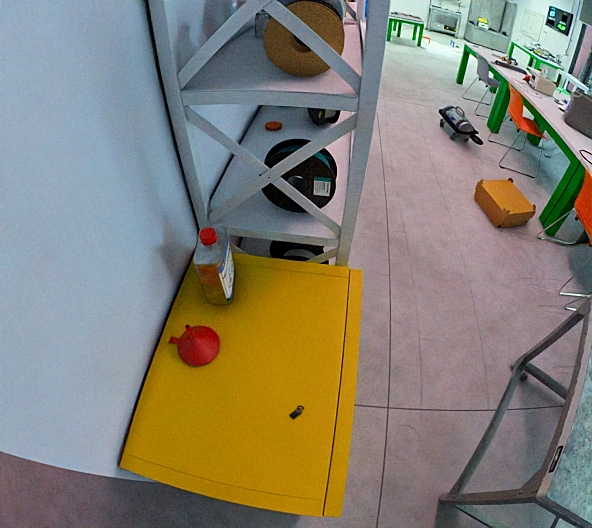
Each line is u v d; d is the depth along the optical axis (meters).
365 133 0.588
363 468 1.268
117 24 0.373
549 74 5.087
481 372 1.530
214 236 0.655
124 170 0.513
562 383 1.426
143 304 0.645
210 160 0.913
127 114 0.482
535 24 5.072
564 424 0.671
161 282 0.720
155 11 0.426
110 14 0.347
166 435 0.576
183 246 0.820
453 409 1.418
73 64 0.319
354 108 0.552
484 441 1.198
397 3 7.308
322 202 0.860
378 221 2.232
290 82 0.572
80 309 0.440
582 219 1.635
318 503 0.500
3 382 0.274
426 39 6.554
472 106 3.733
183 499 1.159
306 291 0.800
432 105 3.596
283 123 1.232
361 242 2.108
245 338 0.721
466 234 2.169
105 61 0.382
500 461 1.212
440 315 1.763
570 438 0.598
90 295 0.464
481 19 6.381
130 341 0.600
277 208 0.912
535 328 1.674
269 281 0.819
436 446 1.307
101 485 1.147
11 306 0.296
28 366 0.323
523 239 2.153
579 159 1.689
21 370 0.309
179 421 0.597
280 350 0.704
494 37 6.676
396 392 1.496
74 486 1.114
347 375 0.670
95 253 0.468
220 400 0.631
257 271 0.838
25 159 0.289
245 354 0.697
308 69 0.582
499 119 3.082
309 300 0.784
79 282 0.434
